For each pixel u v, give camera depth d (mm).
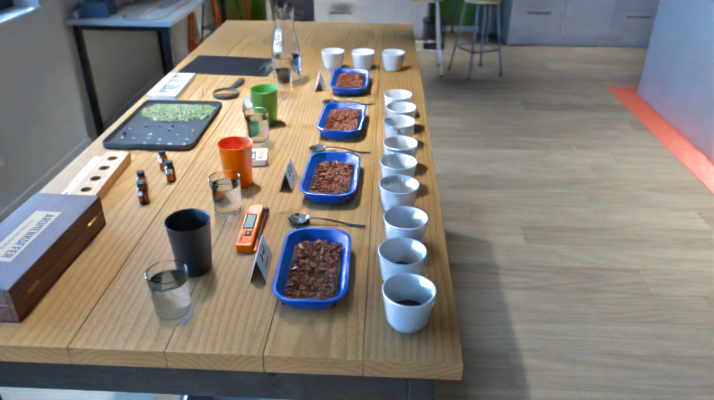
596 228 2967
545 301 2458
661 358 2174
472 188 3333
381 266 999
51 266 1002
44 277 984
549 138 3969
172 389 998
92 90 3690
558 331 2298
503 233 2919
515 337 2266
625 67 5438
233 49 2353
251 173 1326
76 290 1000
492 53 5823
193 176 1375
